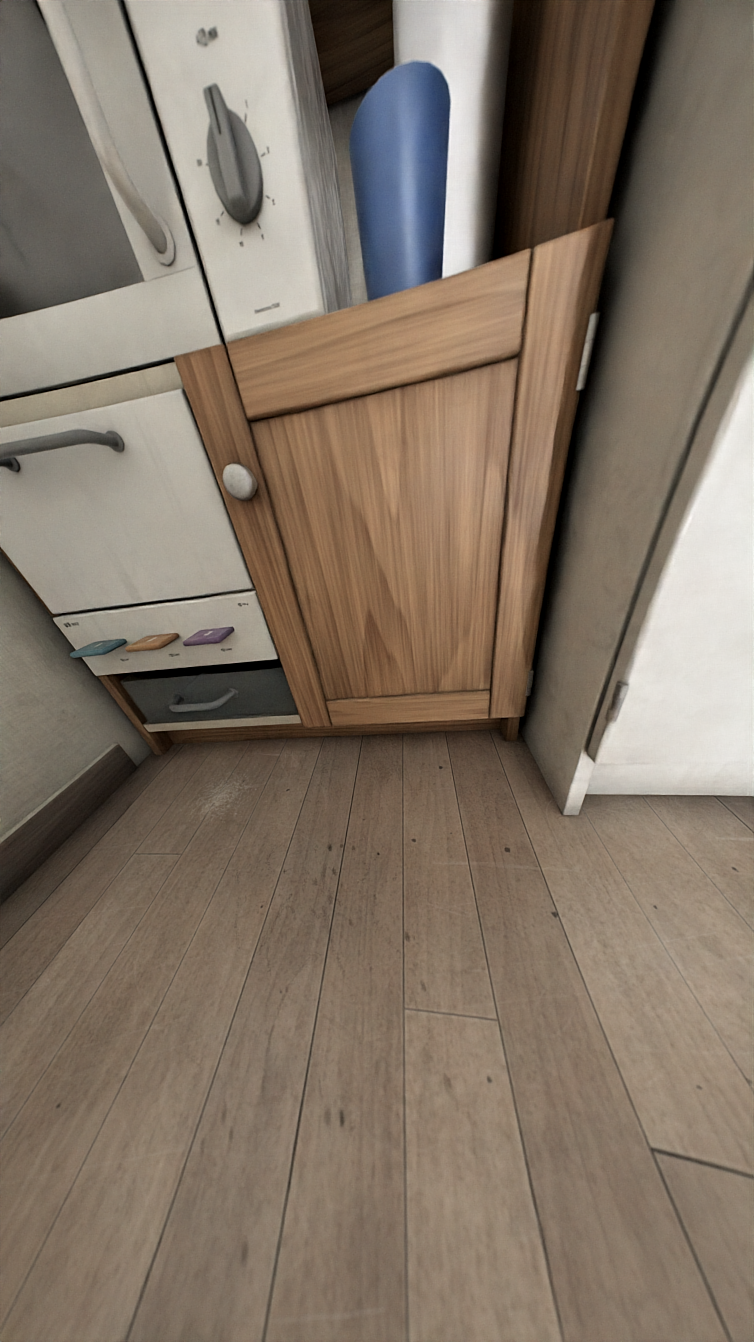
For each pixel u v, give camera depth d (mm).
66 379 322
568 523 305
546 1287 172
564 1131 202
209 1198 203
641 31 193
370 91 226
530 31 294
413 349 245
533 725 437
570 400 253
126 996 289
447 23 276
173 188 254
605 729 273
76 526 355
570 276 221
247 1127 220
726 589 201
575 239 213
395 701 437
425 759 475
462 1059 228
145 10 223
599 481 254
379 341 245
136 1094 241
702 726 258
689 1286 170
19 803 408
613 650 251
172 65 230
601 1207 184
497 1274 175
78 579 390
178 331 294
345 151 466
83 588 397
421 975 268
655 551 205
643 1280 171
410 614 370
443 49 280
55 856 430
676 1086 211
